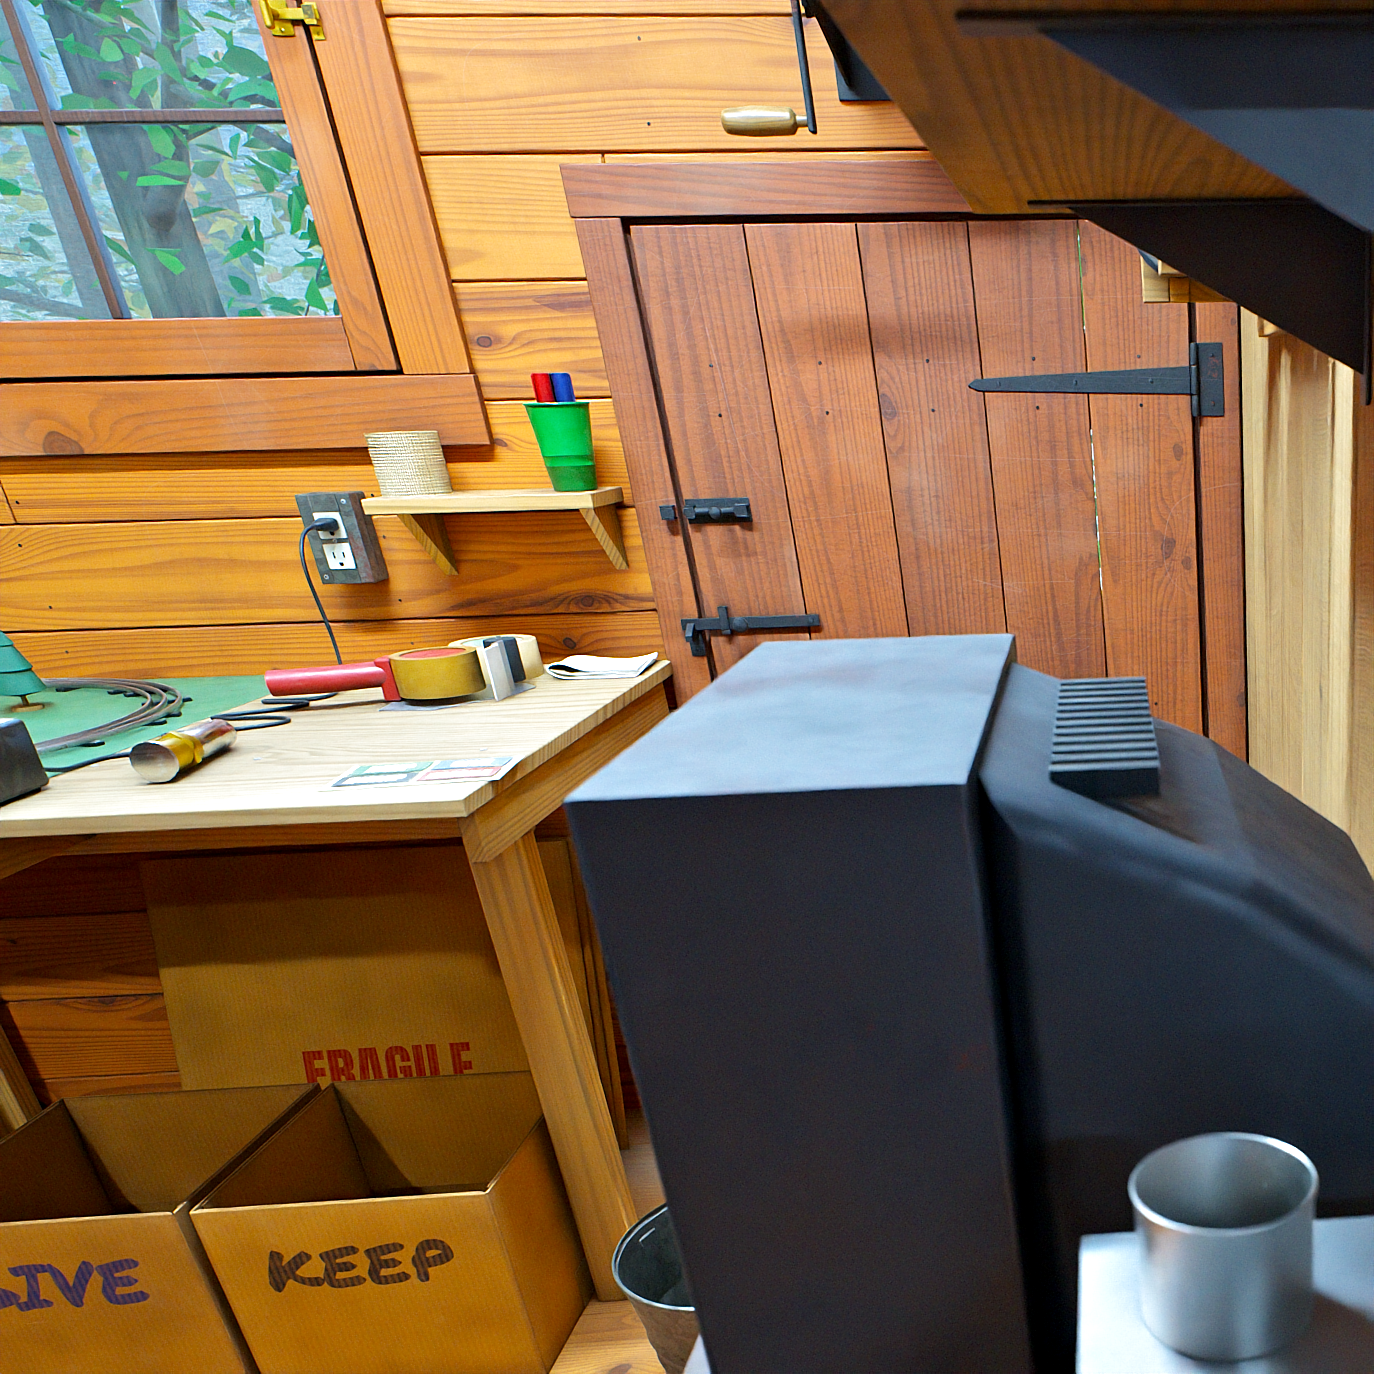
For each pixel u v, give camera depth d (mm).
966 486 1917
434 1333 1653
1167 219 953
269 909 2069
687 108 1706
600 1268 1811
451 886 2084
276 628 1936
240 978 2084
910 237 1775
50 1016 2163
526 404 1744
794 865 549
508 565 1926
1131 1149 659
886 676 739
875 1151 613
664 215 1739
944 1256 642
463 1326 1653
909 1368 670
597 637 1980
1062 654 2034
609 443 1868
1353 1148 671
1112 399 1884
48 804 1344
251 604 1918
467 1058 2134
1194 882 604
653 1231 1579
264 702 1761
